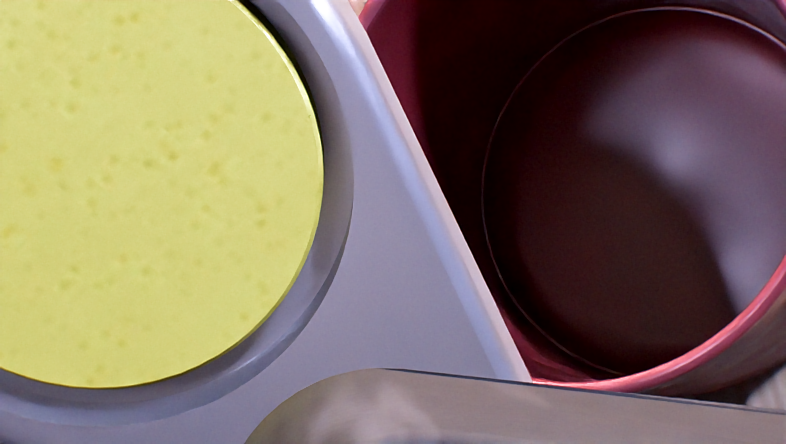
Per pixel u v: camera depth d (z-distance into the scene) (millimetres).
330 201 279
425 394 119
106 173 273
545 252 426
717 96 419
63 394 288
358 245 273
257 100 270
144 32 267
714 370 345
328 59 265
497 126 432
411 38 362
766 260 414
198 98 270
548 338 425
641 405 127
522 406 119
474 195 428
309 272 283
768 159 415
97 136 271
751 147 416
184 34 267
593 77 426
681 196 419
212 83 269
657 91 422
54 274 277
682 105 420
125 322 279
